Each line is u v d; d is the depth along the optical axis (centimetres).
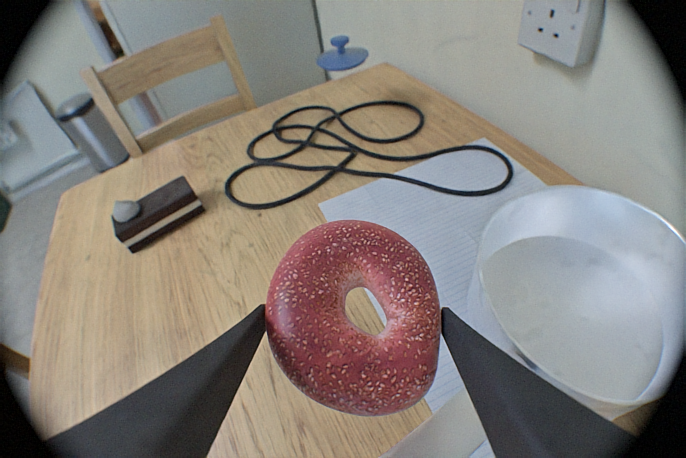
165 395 8.5
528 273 31.8
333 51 49.6
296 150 52.2
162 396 8.4
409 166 46.2
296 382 13.3
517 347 20.7
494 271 32.5
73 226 49.9
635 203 26.6
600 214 29.6
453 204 40.1
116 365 32.4
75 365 32.9
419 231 38.1
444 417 16.3
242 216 44.7
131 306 37.3
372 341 13.9
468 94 55.2
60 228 50.2
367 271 15.5
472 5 44.9
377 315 32.1
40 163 194.6
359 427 25.8
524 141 48.3
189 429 7.8
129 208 40.8
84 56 176.0
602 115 34.8
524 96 44.5
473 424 16.0
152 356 32.6
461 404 16.8
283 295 14.4
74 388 31.0
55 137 190.4
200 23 84.7
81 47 171.8
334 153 51.0
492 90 49.7
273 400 28.2
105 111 71.3
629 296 28.1
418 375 13.1
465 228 37.4
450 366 27.8
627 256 29.6
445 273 33.9
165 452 6.7
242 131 60.1
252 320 13.8
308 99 64.4
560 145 42.5
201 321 34.7
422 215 39.7
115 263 42.6
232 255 40.3
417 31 59.6
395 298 14.7
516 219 31.5
